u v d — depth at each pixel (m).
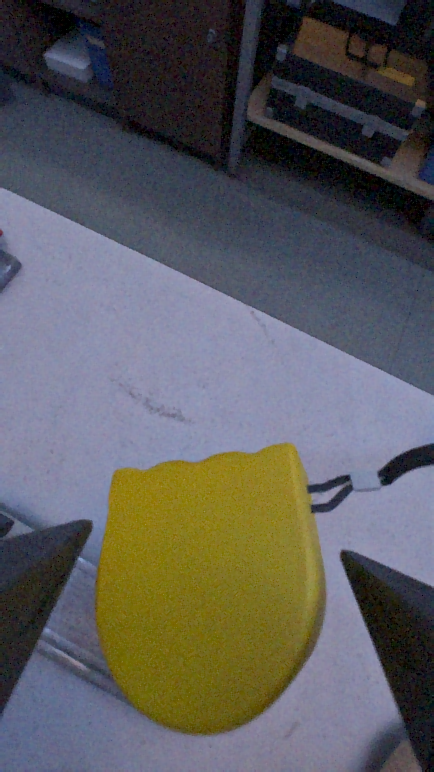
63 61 1.337
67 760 0.201
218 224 1.316
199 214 1.325
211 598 0.076
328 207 1.380
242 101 1.095
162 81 1.143
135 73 1.162
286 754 0.209
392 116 0.984
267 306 1.218
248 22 0.899
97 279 0.304
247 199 1.365
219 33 0.939
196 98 1.141
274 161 1.439
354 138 1.088
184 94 1.148
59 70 1.379
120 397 0.272
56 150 1.380
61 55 1.347
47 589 0.067
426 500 0.263
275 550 0.077
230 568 0.078
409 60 0.994
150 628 0.077
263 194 1.378
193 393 0.277
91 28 1.173
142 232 1.281
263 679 0.064
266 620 0.069
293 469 0.086
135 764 0.202
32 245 0.310
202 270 1.247
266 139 1.477
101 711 0.209
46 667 0.214
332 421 0.277
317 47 0.982
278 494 0.084
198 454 0.262
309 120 1.105
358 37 1.012
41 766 0.199
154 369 0.281
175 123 1.267
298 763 0.208
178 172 1.385
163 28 0.993
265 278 1.254
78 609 0.222
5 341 0.280
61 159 1.367
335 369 0.292
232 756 0.207
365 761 0.210
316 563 0.074
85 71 1.346
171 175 1.377
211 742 0.208
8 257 0.288
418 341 1.216
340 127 1.079
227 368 0.286
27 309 0.290
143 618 0.079
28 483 0.248
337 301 1.244
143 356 0.284
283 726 0.213
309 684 0.221
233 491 0.089
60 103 1.465
